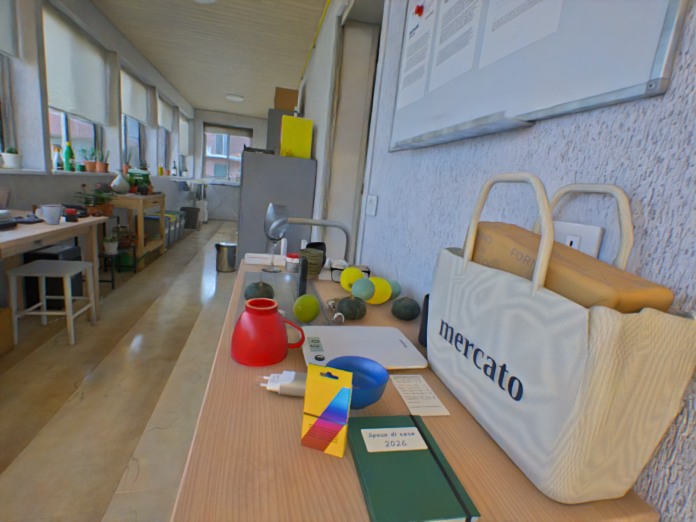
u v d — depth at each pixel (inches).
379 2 87.90
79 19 123.14
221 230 282.62
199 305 116.96
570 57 20.34
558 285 15.18
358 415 18.88
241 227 115.49
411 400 20.63
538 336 14.99
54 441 54.47
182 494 13.17
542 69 22.37
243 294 36.20
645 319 13.25
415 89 41.46
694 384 14.14
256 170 112.68
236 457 15.18
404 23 45.80
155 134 216.24
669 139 15.50
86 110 139.55
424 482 14.31
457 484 14.38
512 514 13.81
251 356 22.42
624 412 13.70
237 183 346.42
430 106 37.45
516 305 16.43
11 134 103.41
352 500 13.68
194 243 219.01
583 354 12.94
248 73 198.65
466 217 30.49
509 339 16.65
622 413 13.71
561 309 14.04
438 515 12.88
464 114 30.92
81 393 66.39
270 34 142.62
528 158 23.72
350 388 15.16
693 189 14.54
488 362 18.18
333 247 111.36
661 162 15.77
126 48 164.17
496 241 19.05
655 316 13.33
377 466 14.88
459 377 20.87
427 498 13.56
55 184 114.05
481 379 18.69
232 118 332.80
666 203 15.48
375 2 88.10
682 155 14.99
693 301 14.33
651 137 16.23
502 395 17.07
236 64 185.02
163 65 200.48
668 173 15.47
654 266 15.81
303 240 117.54
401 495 13.57
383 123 53.49
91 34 136.39
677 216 15.04
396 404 20.23
